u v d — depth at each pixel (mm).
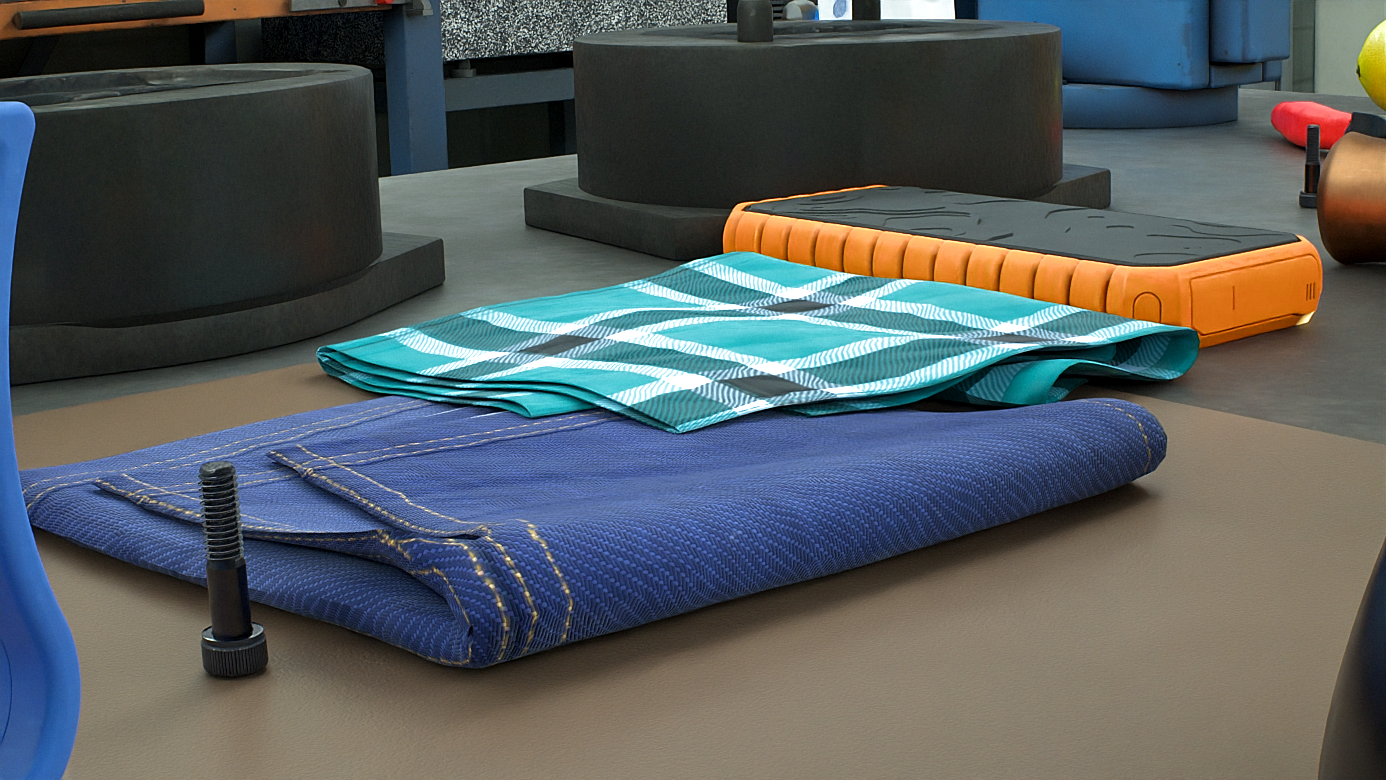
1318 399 426
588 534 285
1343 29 5096
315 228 530
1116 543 329
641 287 526
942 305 479
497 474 348
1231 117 1049
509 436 375
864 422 376
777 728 257
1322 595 298
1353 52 5084
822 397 387
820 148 636
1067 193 697
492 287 602
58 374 490
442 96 2660
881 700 265
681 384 395
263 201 512
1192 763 240
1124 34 1016
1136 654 278
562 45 3025
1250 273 485
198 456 387
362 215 555
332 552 313
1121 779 236
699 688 272
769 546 298
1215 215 704
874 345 428
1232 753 242
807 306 498
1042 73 670
